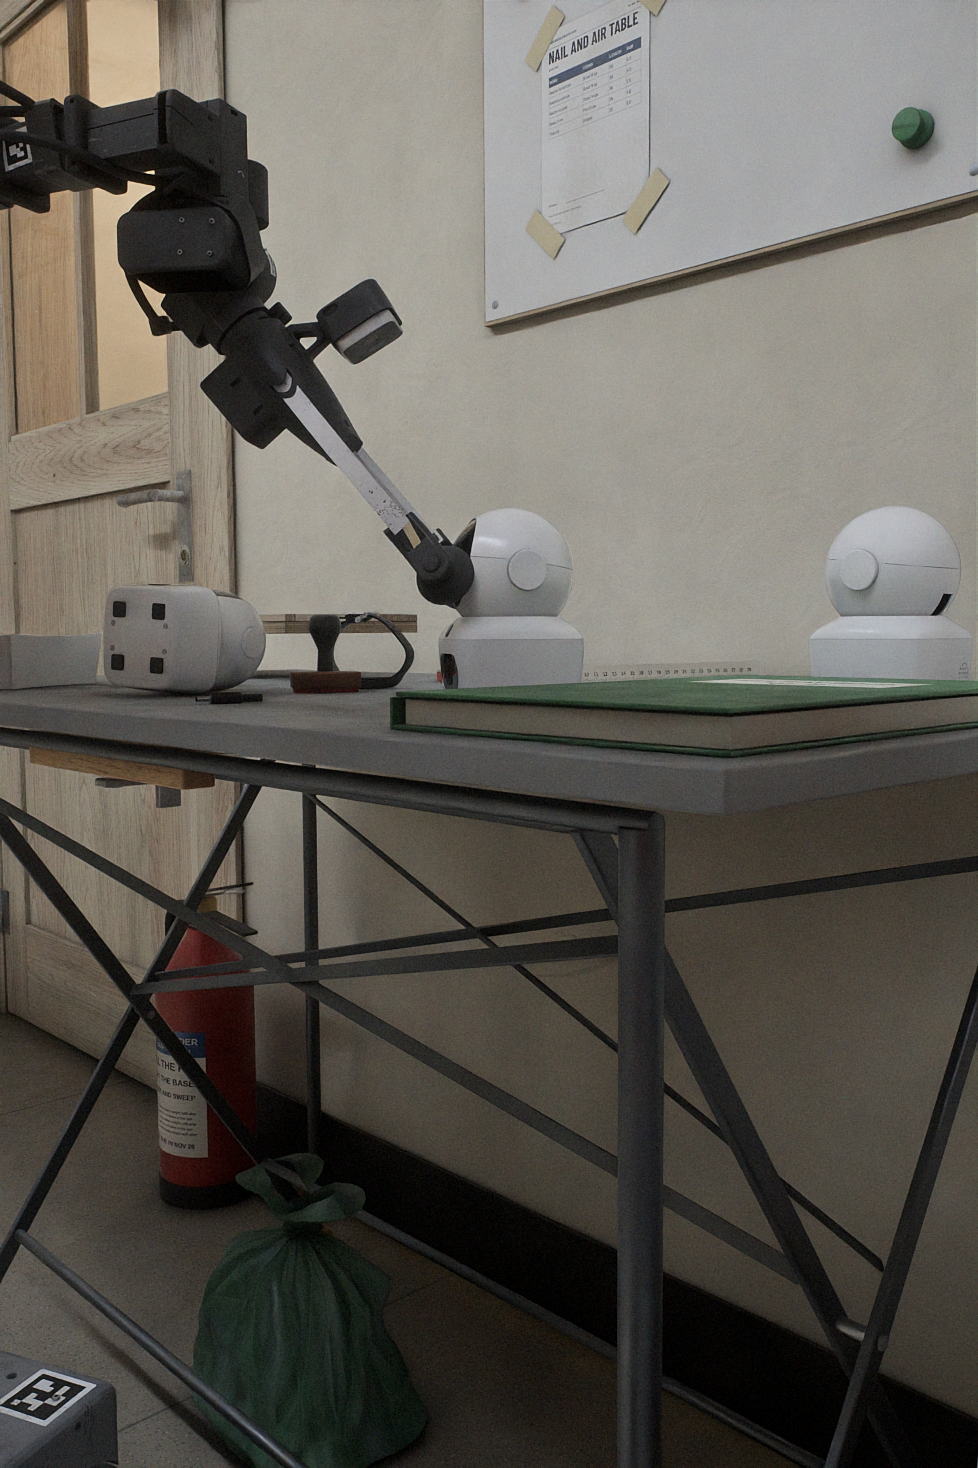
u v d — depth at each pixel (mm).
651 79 1234
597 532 1339
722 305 1205
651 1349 522
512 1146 1495
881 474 1094
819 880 953
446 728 615
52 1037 2461
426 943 1203
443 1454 1207
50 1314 1460
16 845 1308
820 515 1141
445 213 1483
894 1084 1121
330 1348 1180
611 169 1276
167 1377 1335
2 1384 1053
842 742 543
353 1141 1722
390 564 1597
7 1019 2578
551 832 1416
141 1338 1152
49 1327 1433
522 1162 1484
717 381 1214
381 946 1236
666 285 1252
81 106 771
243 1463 1196
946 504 1053
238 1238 1290
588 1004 1390
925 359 1059
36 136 763
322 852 1745
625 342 1295
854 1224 1159
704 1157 1283
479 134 1433
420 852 1588
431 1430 1244
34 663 1150
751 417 1188
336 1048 1749
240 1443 1186
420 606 1559
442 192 1485
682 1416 1263
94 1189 1788
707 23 1182
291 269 1716
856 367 1106
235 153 808
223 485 1845
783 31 1124
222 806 1902
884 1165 1133
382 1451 1188
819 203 1108
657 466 1274
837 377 1120
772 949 1207
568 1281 1431
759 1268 1241
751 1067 1234
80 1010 2348
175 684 977
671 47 1214
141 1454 1210
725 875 1243
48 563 2359
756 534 1192
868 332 1095
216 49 1791
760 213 1153
